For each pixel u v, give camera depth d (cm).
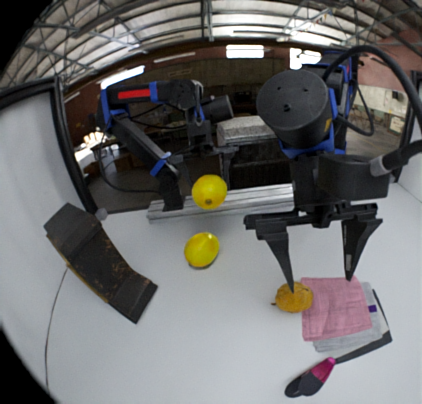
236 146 41.5
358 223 18.0
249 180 163.7
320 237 46.3
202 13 231.3
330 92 14.4
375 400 10.0
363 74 888.3
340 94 16.5
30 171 19.4
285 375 19.3
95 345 17.5
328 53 25.1
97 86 722.6
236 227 50.7
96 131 895.0
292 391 16.2
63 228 18.9
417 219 48.8
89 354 14.8
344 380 16.3
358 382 15.0
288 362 21.4
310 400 14.3
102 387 9.5
